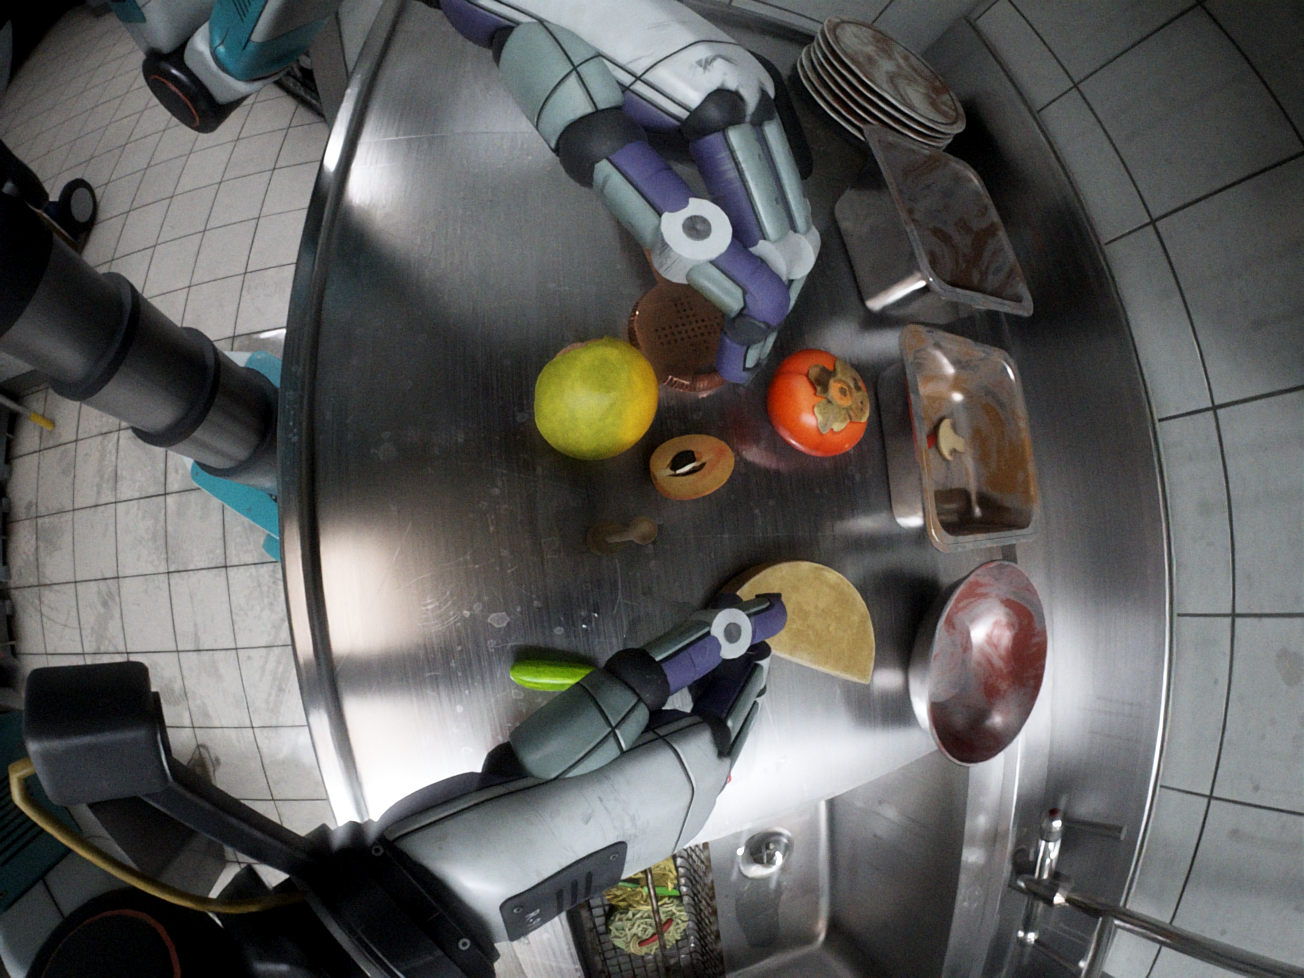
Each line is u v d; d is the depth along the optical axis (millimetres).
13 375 537
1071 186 357
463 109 308
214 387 387
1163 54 187
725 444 330
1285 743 195
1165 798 315
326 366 269
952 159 349
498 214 313
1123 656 380
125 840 487
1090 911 308
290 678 929
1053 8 268
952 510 421
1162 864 293
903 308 376
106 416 767
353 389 275
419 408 288
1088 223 354
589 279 331
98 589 734
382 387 281
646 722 139
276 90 939
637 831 122
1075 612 443
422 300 292
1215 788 259
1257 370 230
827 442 330
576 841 110
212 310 901
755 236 115
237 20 101
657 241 107
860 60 375
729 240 104
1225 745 260
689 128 99
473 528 294
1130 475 370
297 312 251
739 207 110
